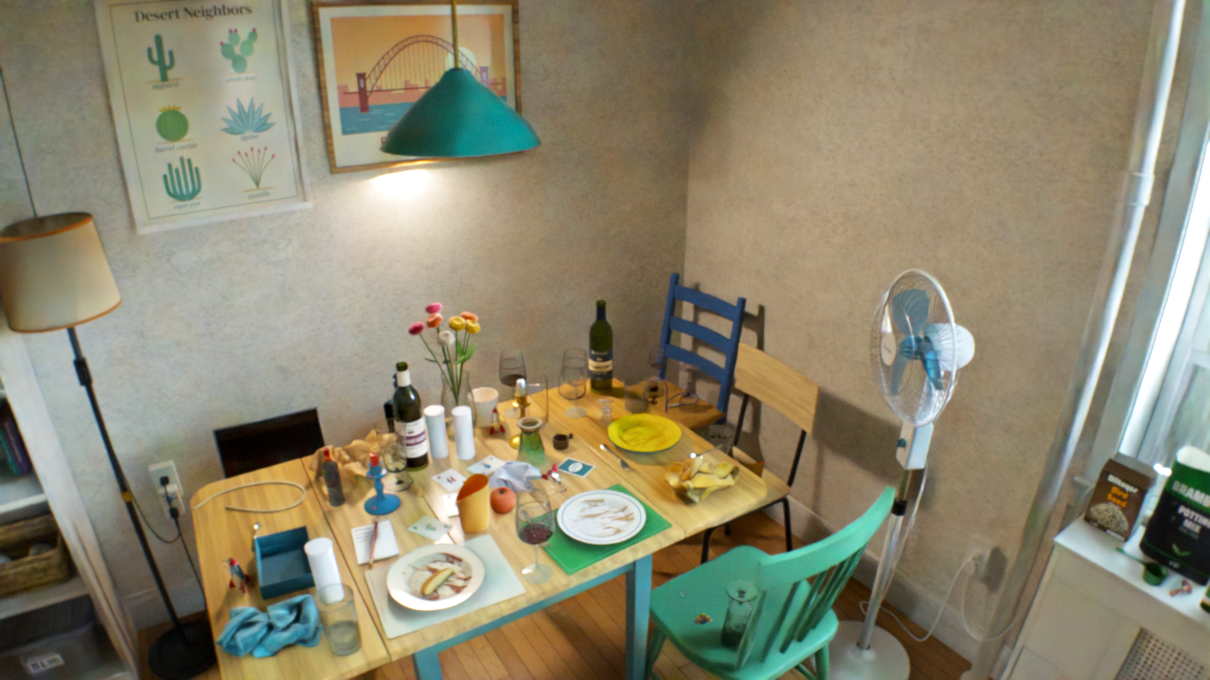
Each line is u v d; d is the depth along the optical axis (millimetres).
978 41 1699
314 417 2228
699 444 1980
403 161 2174
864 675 2093
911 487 2240
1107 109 1473
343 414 2393
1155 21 1256
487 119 1218
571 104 2440
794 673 2149
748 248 2641
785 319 2564
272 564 1495
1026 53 1601
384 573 1479
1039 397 1796
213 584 1432
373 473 1654
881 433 2301
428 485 1788
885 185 2065
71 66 1601
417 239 2316
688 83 2671
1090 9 1439
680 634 1723
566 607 2420
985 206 1807
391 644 1307
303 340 2224
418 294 2389
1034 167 1664
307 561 1509
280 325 2166
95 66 1634
